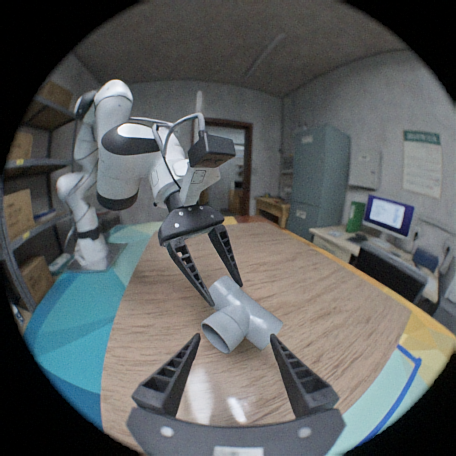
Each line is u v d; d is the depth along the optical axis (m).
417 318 0.184
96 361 0.121
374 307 0.297
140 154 0.178
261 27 0.564
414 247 0.709
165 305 0.333
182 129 1.835
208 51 0.960
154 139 0.188
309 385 0.061
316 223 1.411
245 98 1.954
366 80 0.700
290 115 2.072
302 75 1.339
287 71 1.320
